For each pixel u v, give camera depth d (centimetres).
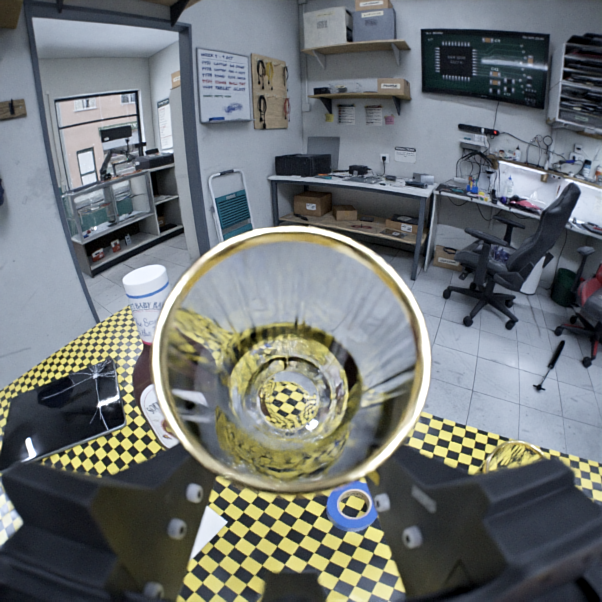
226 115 196.0
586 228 149.0
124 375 44.1
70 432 31.7
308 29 201.3
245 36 176.3
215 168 208.2
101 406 36.8
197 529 7.5
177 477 6.9
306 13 191.9
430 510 5.5
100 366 44.5
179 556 6.0
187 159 193.0
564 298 188.1
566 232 183.6
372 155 263.5
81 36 196.2
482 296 187.9
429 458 7.4
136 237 337.2
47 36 168.3
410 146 238.7
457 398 129.9
